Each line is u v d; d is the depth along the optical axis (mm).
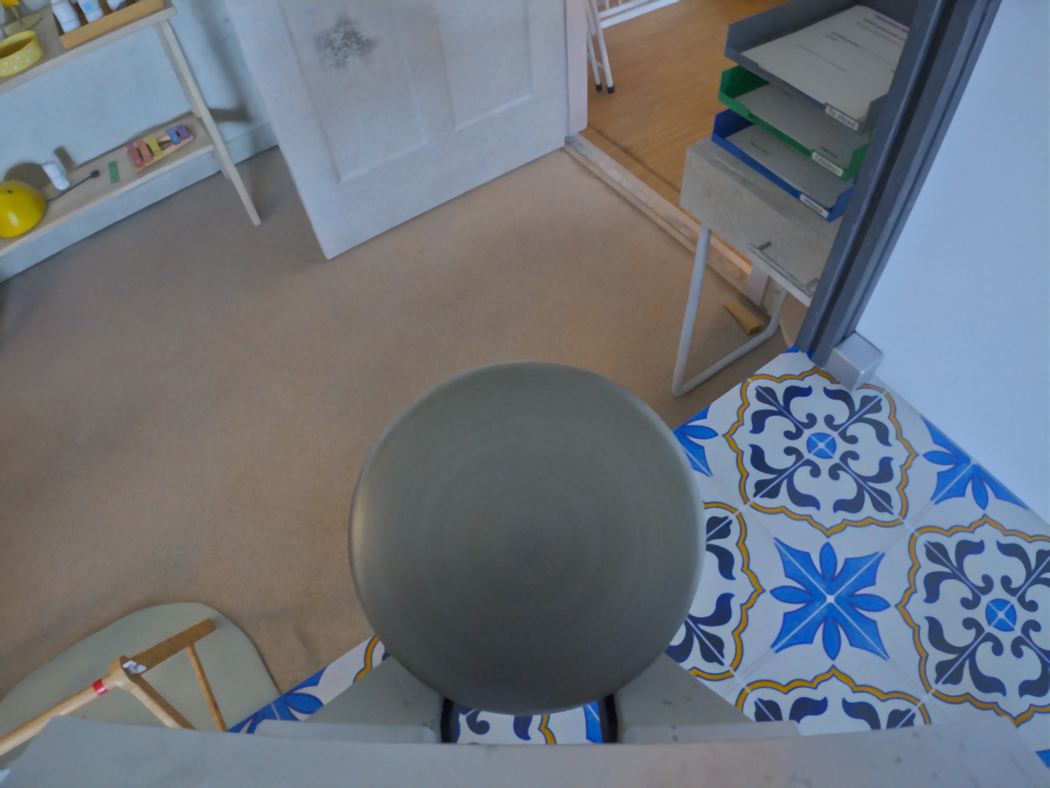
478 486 114
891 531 578
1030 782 72
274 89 1563
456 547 113
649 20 2769
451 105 1899
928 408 631
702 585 565
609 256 1955
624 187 2123
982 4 369
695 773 78
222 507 1569
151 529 1545
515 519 114
